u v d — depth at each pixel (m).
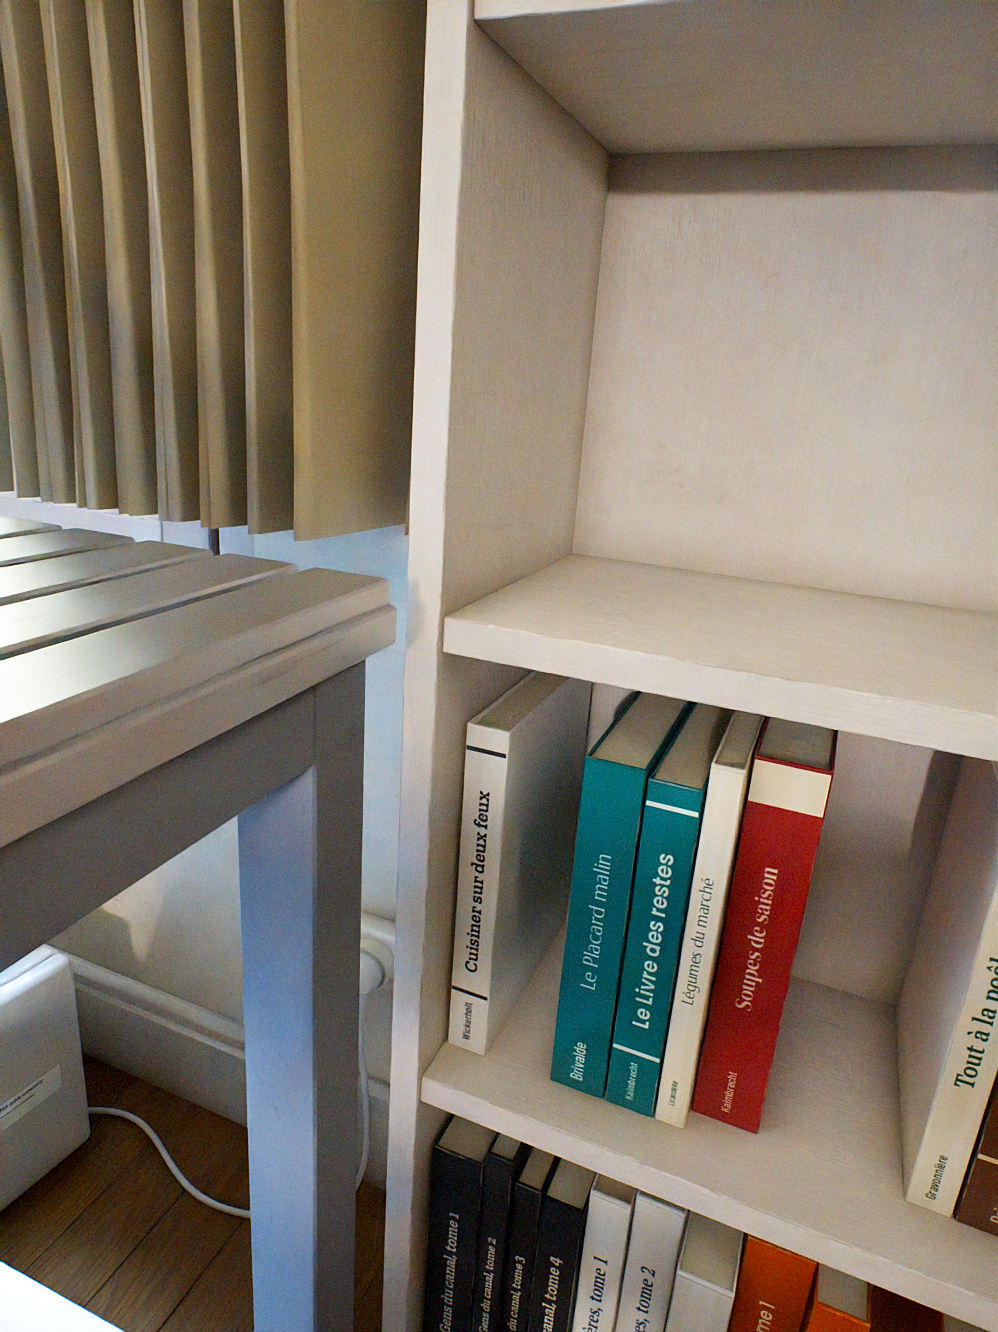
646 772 0.456
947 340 0.504
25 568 0.361
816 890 0.627
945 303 0.500
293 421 0.555
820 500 0.555
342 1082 0.451
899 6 0.318
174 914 0.954
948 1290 0.430
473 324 0.411
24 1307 0.564
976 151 0.475
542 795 0.566
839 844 0.611
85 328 0.563
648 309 0.564
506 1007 0.580
